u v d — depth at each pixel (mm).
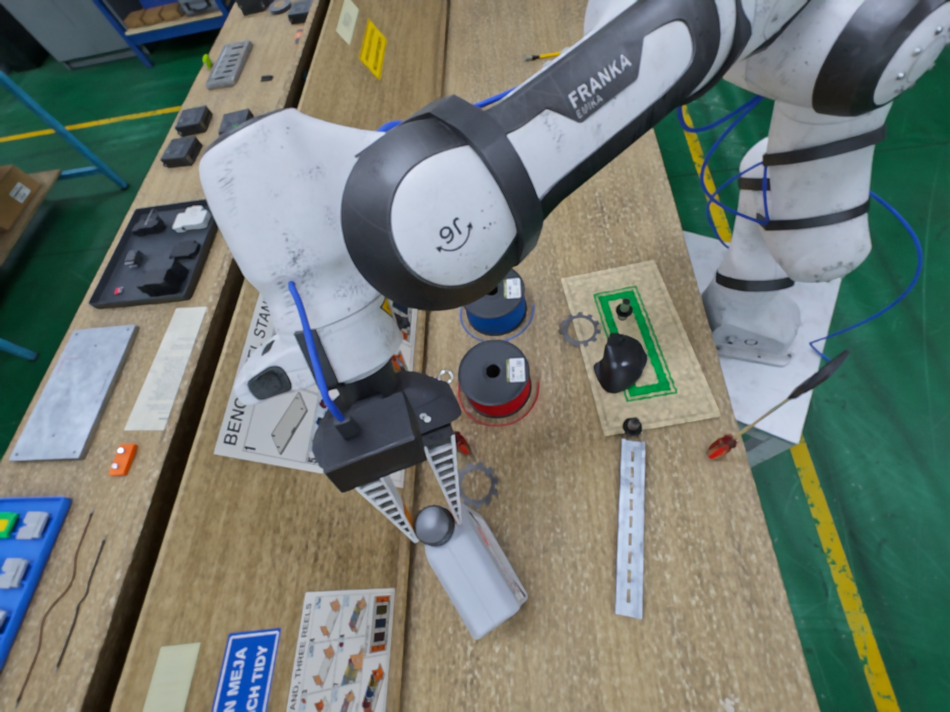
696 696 544
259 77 1438
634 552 626
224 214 263
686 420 696
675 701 545
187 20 3083
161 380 919
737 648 558
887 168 1802
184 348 949
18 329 2249
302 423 588
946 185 1718
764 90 395
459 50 1309
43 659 698
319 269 282
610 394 736
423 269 214
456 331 852
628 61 228
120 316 1030
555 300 846
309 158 268
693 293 802
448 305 245
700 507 639
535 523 667
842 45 324
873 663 1115
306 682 501
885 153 1838
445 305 245
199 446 480
